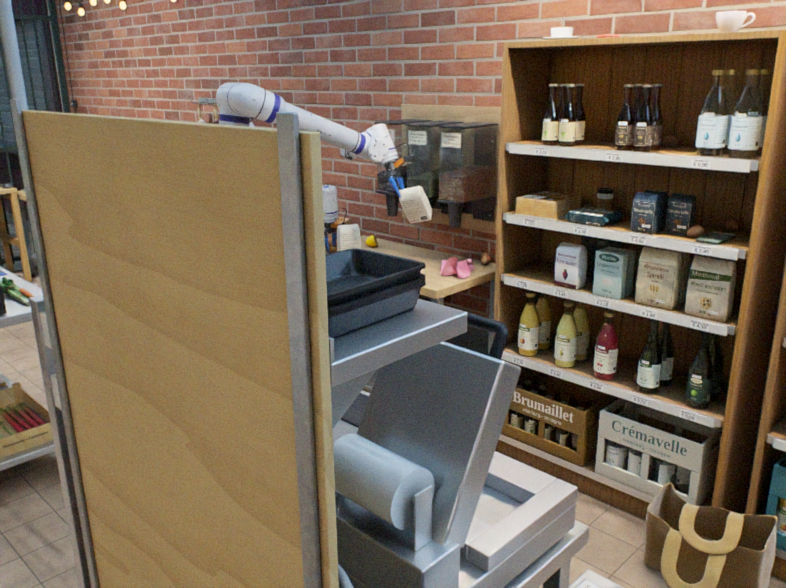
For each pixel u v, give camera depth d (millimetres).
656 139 2470
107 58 5721
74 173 1164
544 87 2917
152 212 1000
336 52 3834
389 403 1242
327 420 822
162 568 1281
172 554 1232
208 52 4690
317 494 860
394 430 1220
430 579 1067
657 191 2509
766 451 2384
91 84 6029
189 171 903
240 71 4488
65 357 1398
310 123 2776
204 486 1080
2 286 2946
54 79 6309
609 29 2740
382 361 870
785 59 2060
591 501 2871
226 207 860
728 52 2433
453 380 1169
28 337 4753
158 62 5173
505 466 1446
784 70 2073
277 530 949
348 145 2896
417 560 1072
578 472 2901
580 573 2463
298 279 774
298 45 4040
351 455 1142
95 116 1063
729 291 2333
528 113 2874
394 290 928
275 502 936
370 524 1158
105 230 1127
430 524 1104
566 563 1424
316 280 767
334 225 3521
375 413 1257
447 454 1140
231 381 948
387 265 1020
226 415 979
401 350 892
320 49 3922
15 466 3184
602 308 3000
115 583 1493
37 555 2591
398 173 3167
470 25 3189
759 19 2368
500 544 1208
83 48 5984
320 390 807
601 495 2868
